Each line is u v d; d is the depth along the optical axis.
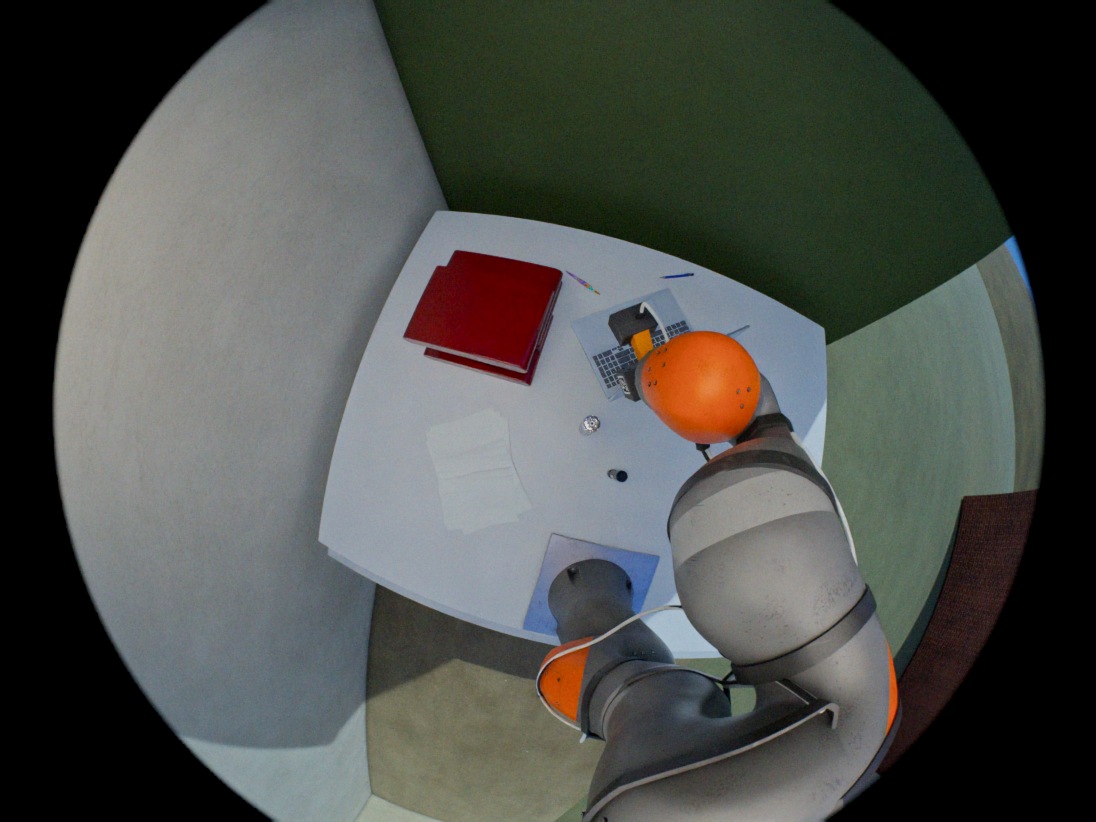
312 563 0.837
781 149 0.422
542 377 0.847
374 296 0.917
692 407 0.261
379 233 0.801
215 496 0.406
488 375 0.844
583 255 0.914
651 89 0.427
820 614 0.091
